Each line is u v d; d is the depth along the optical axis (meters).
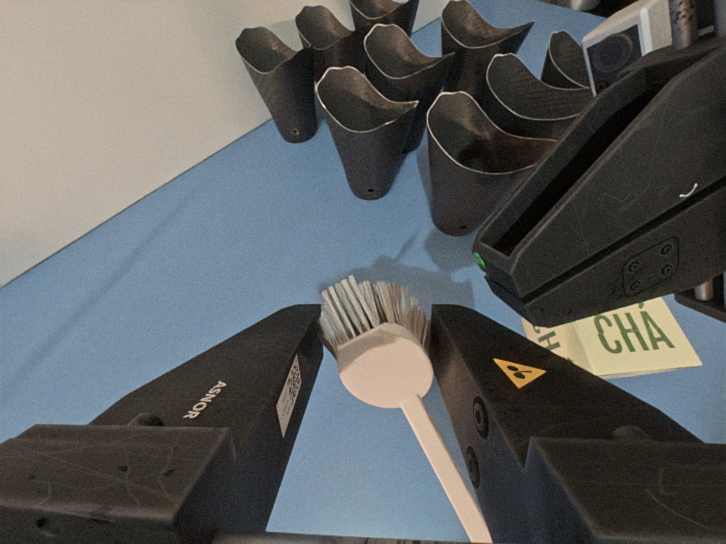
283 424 0.066
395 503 0.210
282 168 0.395
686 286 0.092
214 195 0.382
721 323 0.249
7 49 0.238
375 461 0.224
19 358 0.293
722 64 0.064
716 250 0.087
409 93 0.297
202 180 0.398
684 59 0.073
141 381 0.270
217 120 0.398
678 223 0.081
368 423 0.237
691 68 0.065
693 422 0.217
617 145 0.070
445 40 0.334
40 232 0.334
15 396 0.274
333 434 0.235
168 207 0.379
